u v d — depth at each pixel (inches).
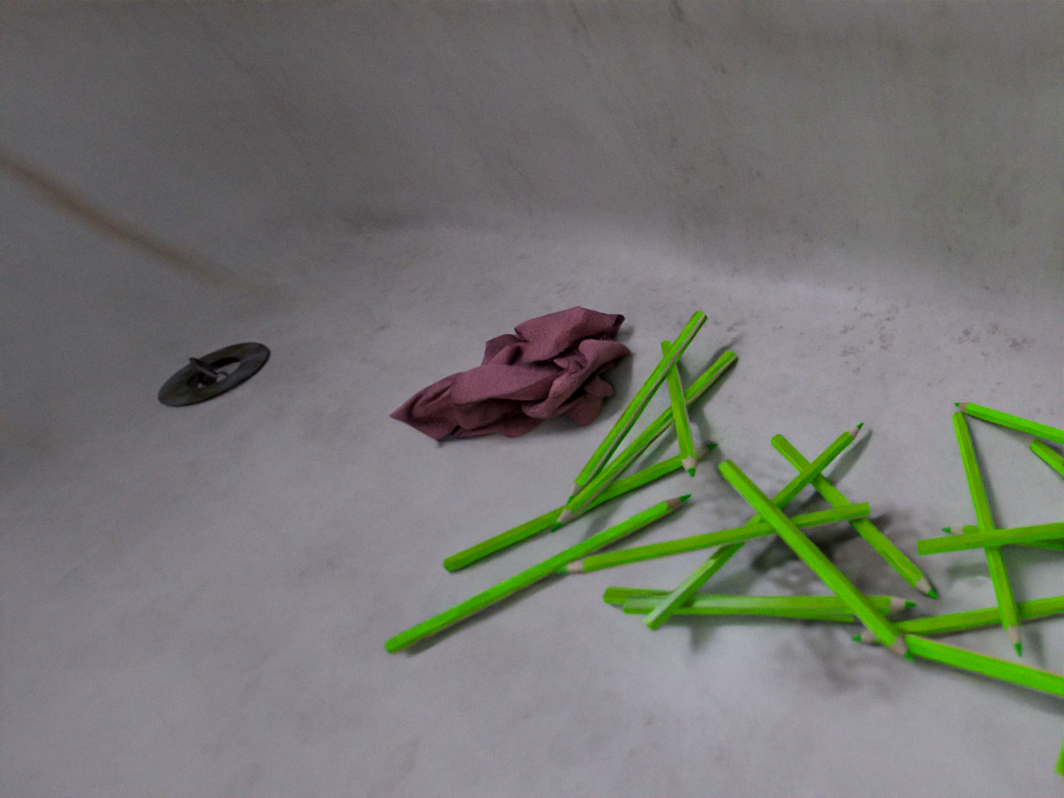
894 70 13.17
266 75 18.68
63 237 17.90
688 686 11.05
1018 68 12.33
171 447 15.55
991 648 11.30
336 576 12.85
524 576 12.23
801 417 15.39
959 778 9.90
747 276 19.28
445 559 12.64
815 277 18.87
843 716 10.60
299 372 17.32
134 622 12.32
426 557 13.08
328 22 16.82
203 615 12.36
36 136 17.39
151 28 17.59
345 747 10.58
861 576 12.32
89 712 11.14
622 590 12.01
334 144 20.43
